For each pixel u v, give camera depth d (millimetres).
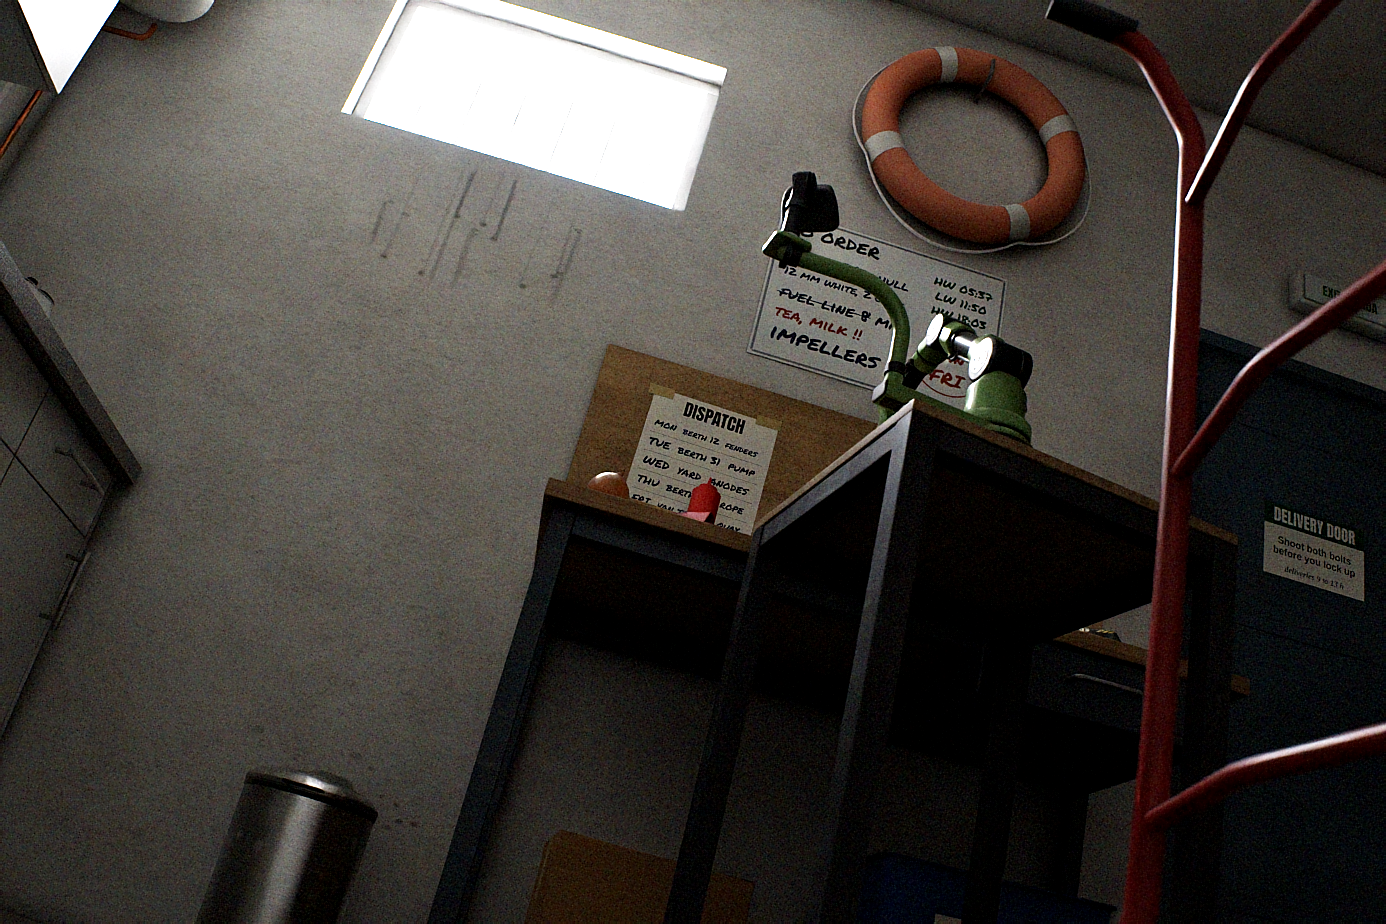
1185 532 928
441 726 2355
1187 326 1010
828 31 3287
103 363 2522
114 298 2587
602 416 2676
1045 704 1952
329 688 2344
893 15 3359
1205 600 1491
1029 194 3182
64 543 2246
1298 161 3440
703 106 3187
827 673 2440
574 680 2441
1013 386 1750
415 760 2320
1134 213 3227
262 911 1901
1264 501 2958
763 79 3172
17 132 2649
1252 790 2639
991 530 1656
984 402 1741
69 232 2630
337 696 2340
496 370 2687
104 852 2143
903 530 1350
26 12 2046
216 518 2436
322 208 2772
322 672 2353
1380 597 2910
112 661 2283
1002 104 3297
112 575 2349
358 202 2796
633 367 2739
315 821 1980
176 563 2383
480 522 2539
